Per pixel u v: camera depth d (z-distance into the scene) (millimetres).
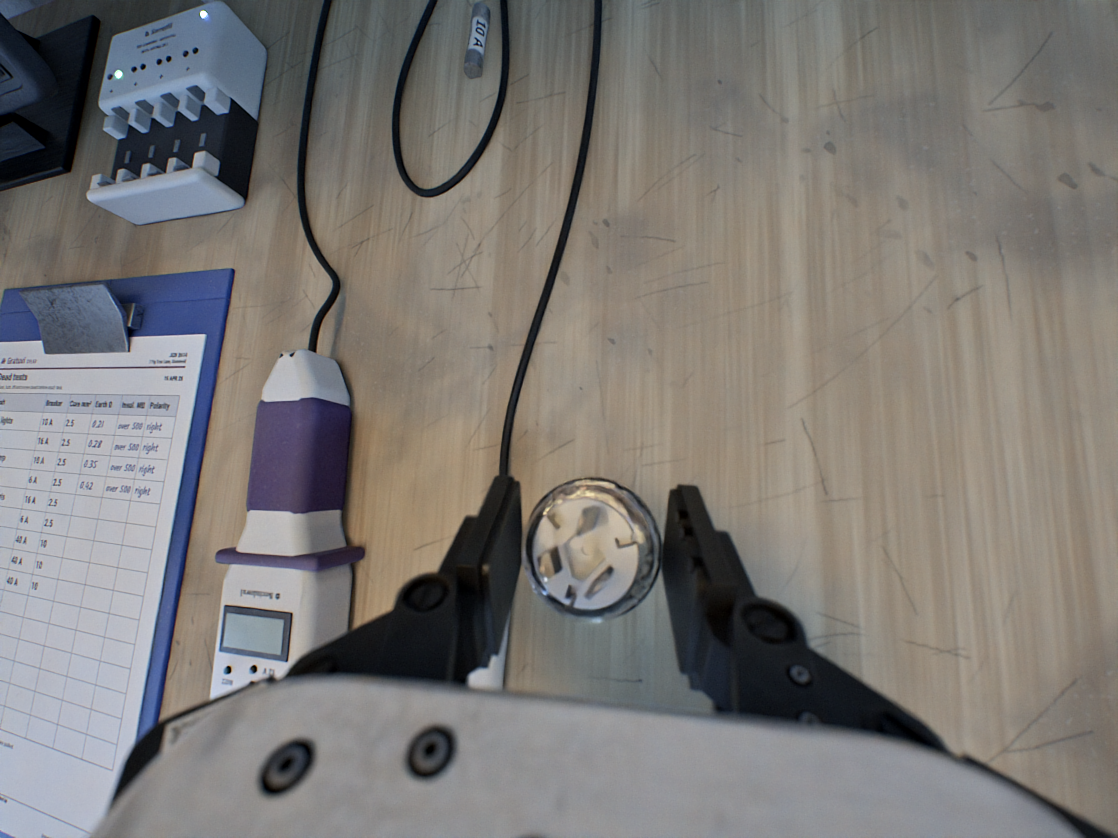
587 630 174
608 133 204
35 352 291
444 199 224
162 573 232
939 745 61
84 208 307
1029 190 155
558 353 194
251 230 258
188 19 249
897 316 160
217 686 181
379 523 206
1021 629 138
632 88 204
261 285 249
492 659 169
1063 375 145
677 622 100
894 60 174
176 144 257
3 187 334
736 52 192
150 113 264
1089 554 136
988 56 165
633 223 194
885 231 166
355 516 210
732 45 193
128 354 265
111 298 255
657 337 183
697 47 198
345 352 226
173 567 232
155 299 268
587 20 216
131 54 260
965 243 158
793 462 163
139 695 224
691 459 172
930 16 173
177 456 242
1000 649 139
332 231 241
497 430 197
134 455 251
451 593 82
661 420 178
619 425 182
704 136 191
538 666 177
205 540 233
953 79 167
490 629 95
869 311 163
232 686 179
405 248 226
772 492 163
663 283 186
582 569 120
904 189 166
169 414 248
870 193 169
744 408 170
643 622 168
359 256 233
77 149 320
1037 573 139
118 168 270
